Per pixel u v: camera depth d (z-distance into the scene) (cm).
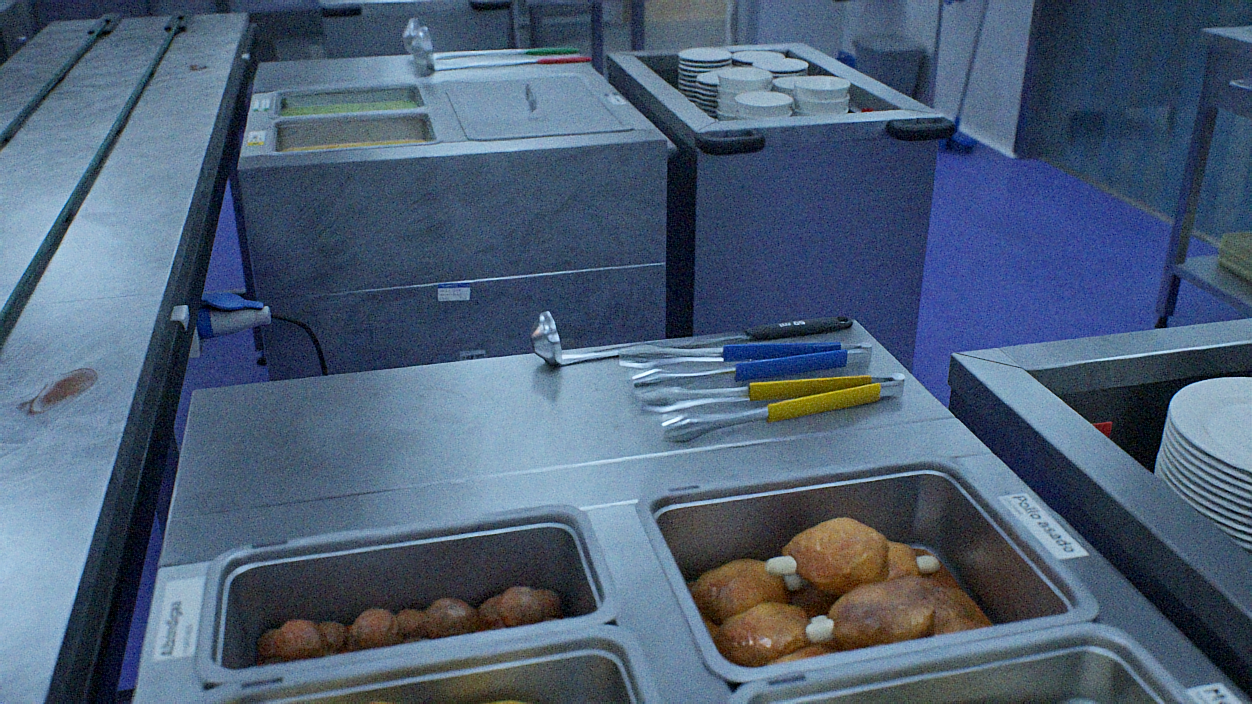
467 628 96.2
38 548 99.6
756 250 237.6
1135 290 384.6
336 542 100.3
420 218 213.4
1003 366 131.0
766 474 110.3
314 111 251.5
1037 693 89.3
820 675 84.6
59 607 92.3
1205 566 96.9
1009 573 101.9
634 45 398.2
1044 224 443.9
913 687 86.2
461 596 104.8
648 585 94.9
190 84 260.6
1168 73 543.1
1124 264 406.0
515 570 105.2
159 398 131.2
